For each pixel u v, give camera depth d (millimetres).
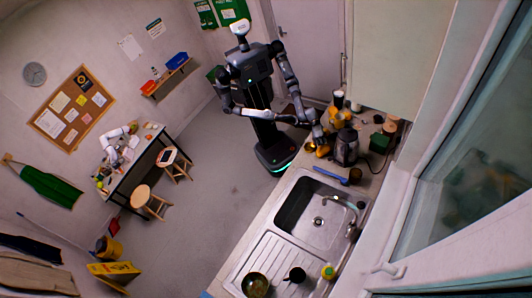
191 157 2898
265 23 2005
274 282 1052
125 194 2793
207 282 2013
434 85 525
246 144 2754
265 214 1244
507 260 112
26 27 1030
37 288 1113
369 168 1219
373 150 1256
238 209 2330
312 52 2220
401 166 936
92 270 1705
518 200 141
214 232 2265
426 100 587
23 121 1345
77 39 1461
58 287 1348
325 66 2298
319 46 2095
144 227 2531
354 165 1254
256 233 1197
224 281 1104
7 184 1367
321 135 1224
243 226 2221
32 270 1209
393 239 768
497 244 133
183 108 3096
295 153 2198
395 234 775
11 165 1361
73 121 1805
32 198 1646
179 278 2097
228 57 1280
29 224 1671
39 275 1231
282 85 2826
